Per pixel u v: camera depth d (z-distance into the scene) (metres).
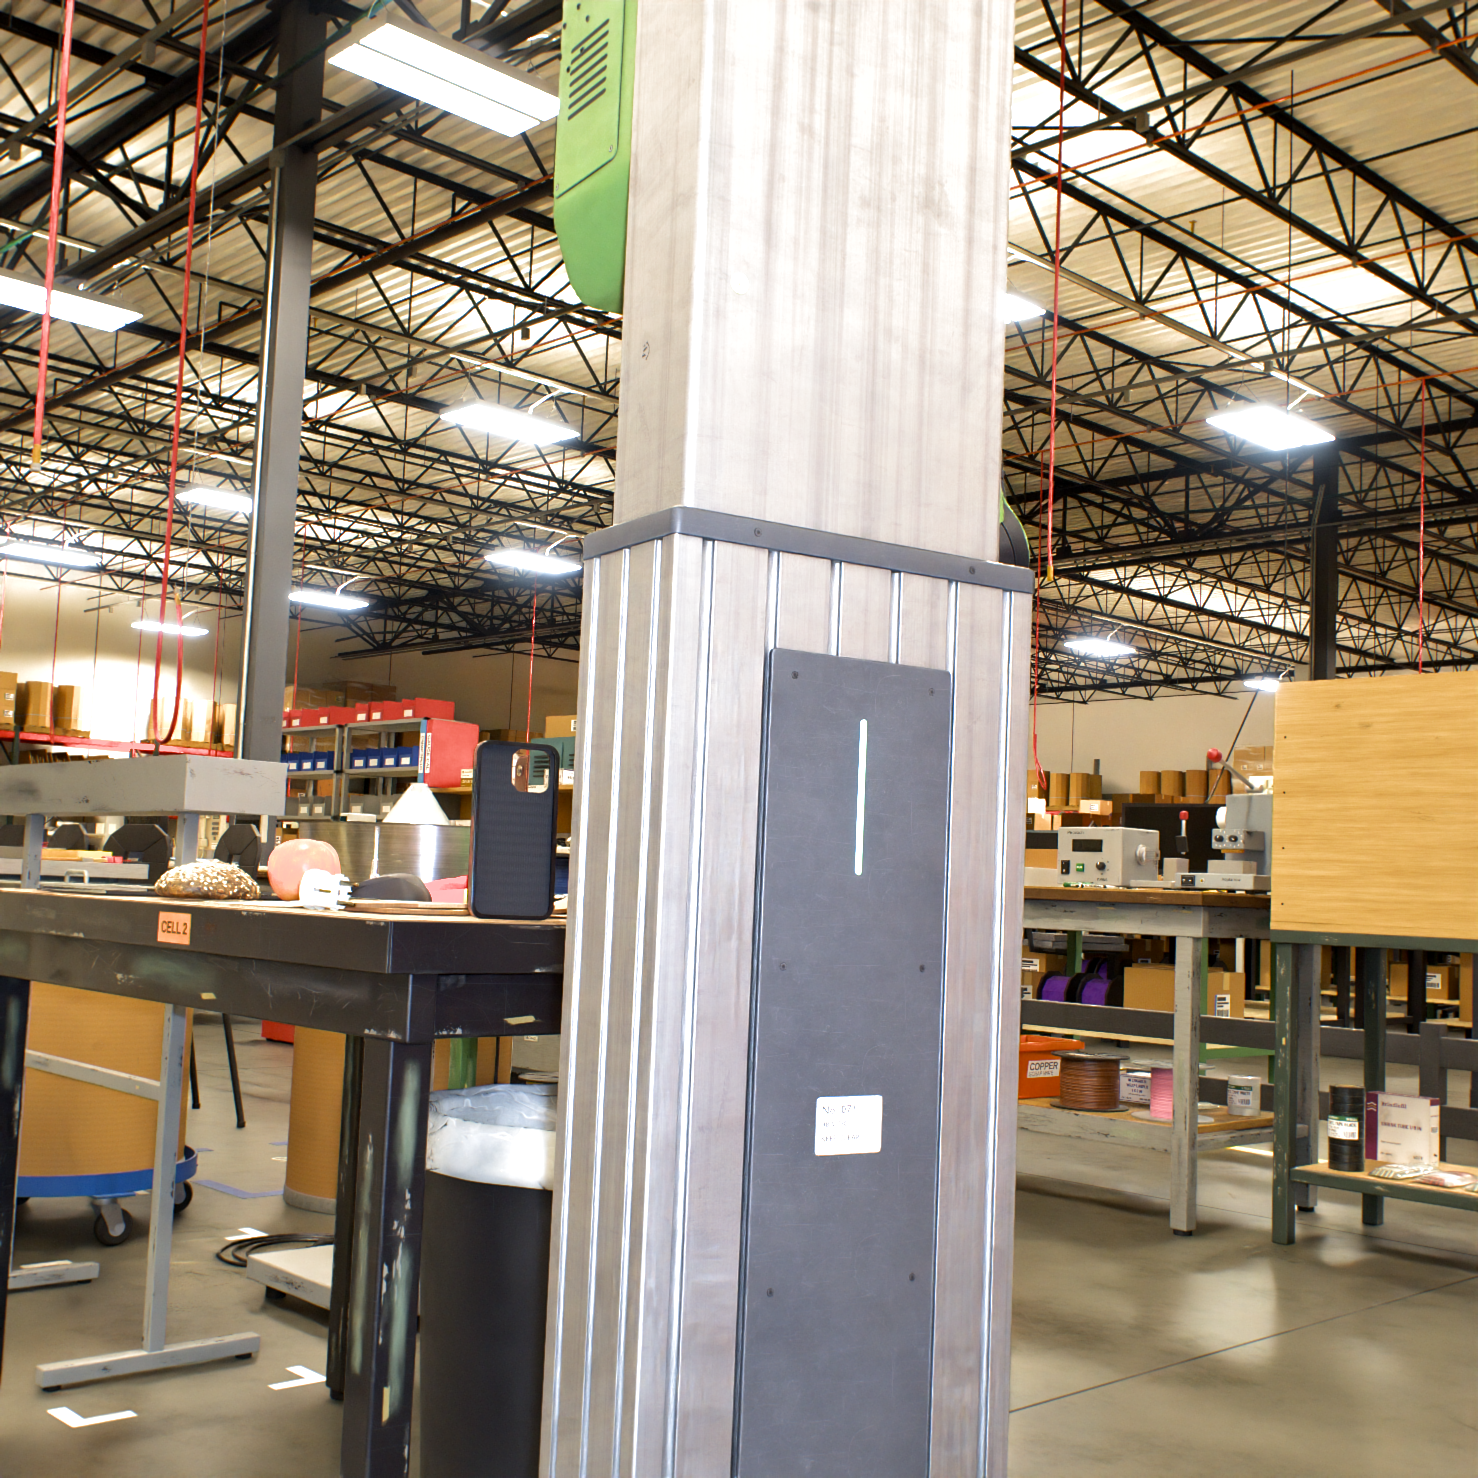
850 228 1.028
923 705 1.021
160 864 5.714
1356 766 3.897
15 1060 2.163
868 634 1.004
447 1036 1.543
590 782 0.997
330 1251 3.132
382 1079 1.496
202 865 1.902
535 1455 1.537
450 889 2.283
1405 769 3.813
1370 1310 3.318
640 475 1.003
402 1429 1.489
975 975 1.036
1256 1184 4.799
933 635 1.030
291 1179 3.929
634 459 1.011
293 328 10.137
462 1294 1.578
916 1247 1.000
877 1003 0.993
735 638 0.953
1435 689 3.779
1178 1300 3.334
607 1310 0.932
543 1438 0.983
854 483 1.021
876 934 0.994
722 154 0.981
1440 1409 2.665
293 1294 2.948
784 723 0.966
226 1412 2.400
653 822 0.931
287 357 10.104
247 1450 2.246
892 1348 0.988
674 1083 0.920
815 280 1.012
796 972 0.963
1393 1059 5.211
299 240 10.181
